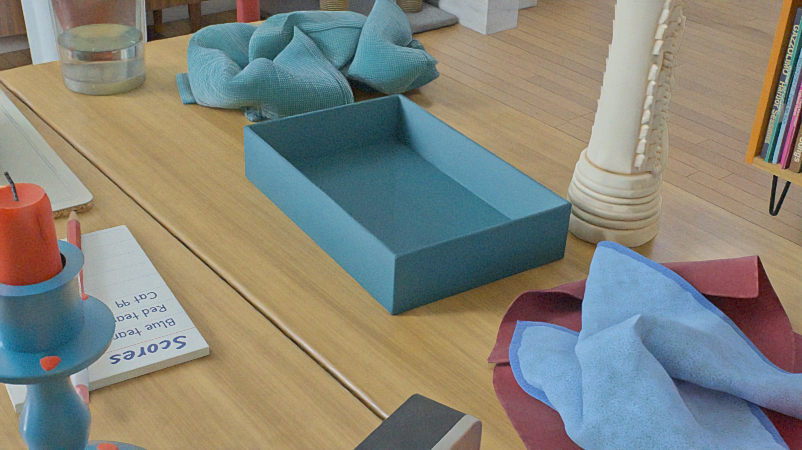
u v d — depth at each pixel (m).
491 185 0.609
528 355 0.464
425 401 0.346
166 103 0.733
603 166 0.569
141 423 0.434
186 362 0.472
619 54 0.543
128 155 0.657
